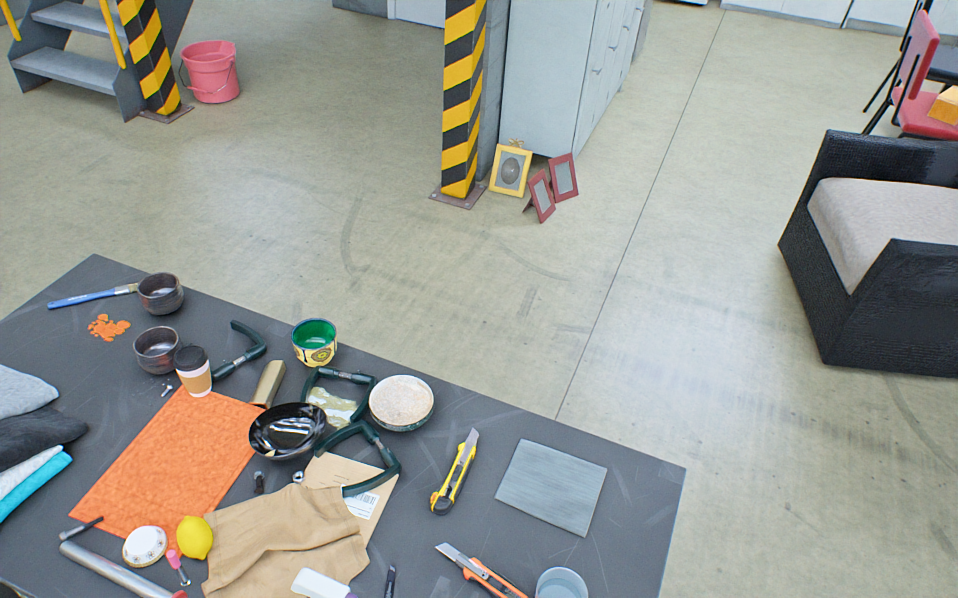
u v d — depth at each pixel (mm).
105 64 3771
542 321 2664
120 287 1598
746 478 2167
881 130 3973
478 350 2534
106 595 1081
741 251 3052
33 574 1101
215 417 1342
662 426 2307
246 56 4374
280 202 3188
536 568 1143
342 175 3381
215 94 3840
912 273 2160
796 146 3789
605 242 3061
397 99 4014
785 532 2033
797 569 1948
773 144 3796
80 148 3469
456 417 1371
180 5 3783
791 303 2804
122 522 1170
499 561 1150
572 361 2513
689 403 2387
